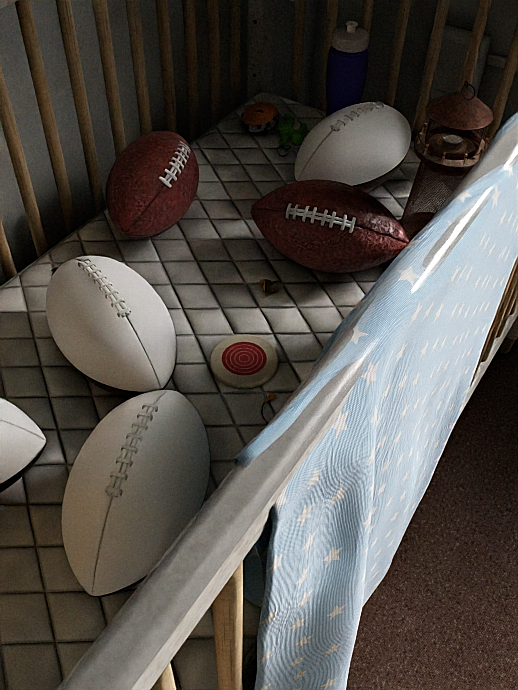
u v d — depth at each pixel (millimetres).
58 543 870
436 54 1377
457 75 1687
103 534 738
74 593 828
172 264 1214
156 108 1457
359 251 1107
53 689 758
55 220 1341
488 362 1403
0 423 832
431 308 604
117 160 1200
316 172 1234
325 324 1124
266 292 1171
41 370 1053
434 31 1348
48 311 988
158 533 756
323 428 474
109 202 1177
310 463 476
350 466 528
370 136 1237
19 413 864
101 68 1276
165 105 1399
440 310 646
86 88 1266
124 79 1340
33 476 932
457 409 1149
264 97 1591
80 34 1201
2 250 1174
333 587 622
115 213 1162
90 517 745
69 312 946
